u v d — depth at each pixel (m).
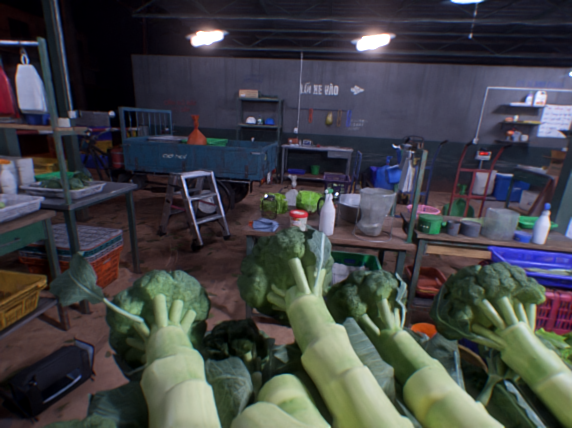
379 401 0.321
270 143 4.873
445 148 6.646
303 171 6.823
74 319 2.097
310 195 2.281
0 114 1.799
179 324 0.458
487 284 0.503
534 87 6.105
